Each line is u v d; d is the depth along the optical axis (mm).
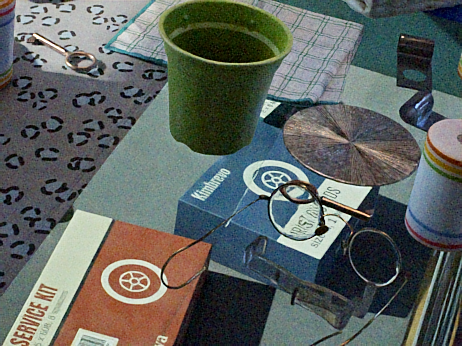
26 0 964
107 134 819
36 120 821
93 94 859
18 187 755
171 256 689
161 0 990
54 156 789
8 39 825
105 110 844
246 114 798
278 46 812
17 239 713
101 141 811
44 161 783
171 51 774
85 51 908
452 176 695
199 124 798
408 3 1023
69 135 812
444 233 718
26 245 709
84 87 865
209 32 834
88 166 785
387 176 817
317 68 925
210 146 810
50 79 868
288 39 794
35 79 865
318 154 826
